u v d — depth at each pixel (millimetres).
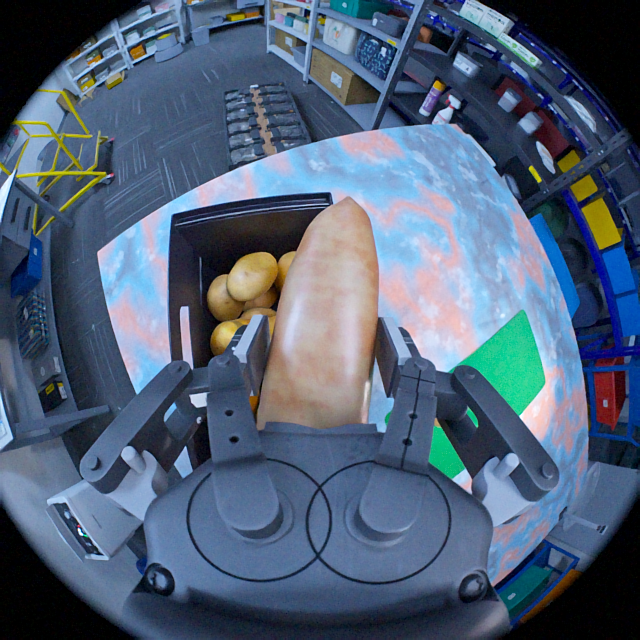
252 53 1632
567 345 599
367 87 1262
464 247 582
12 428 327
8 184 398
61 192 1202
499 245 602
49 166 731
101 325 1150
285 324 118
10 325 734
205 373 90
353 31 833
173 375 80
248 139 1258
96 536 483
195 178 1333
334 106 1544
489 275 581
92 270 1180
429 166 612
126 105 1388
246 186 539
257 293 336
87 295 1157
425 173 604
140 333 469
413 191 588
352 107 1415
